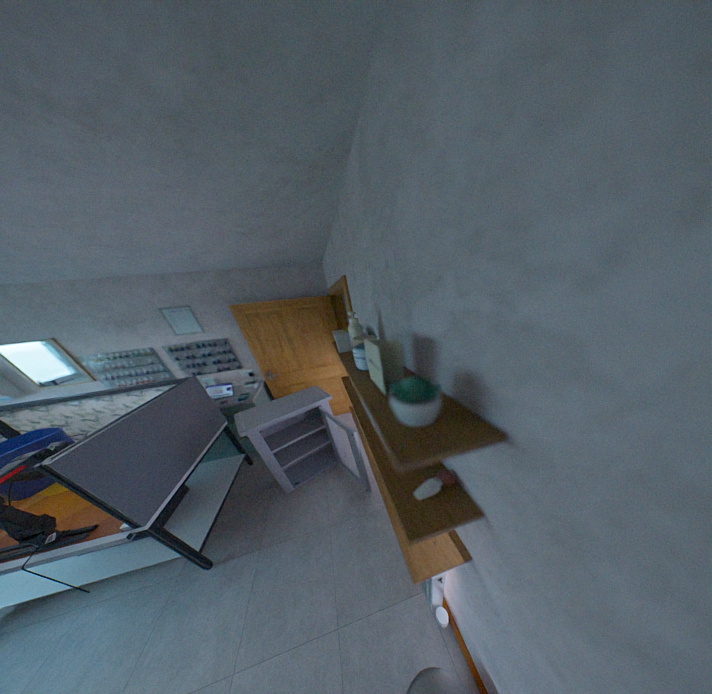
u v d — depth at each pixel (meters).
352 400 0.868
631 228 0.125
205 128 0.407
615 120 0.120
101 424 1.452
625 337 0.141
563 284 0.166
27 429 1.354
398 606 0.946
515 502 0.294
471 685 0.740
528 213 0.176
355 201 0.579
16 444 1.186
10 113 0.342
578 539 0.216
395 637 0.861
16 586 1.032
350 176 0.561
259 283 1.839
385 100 0.321
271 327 1.888
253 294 1.866
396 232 0.404
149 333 1.795
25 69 0.287
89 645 0.927
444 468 0.489
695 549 0.137
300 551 1.197
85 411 1.387
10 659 0.911
